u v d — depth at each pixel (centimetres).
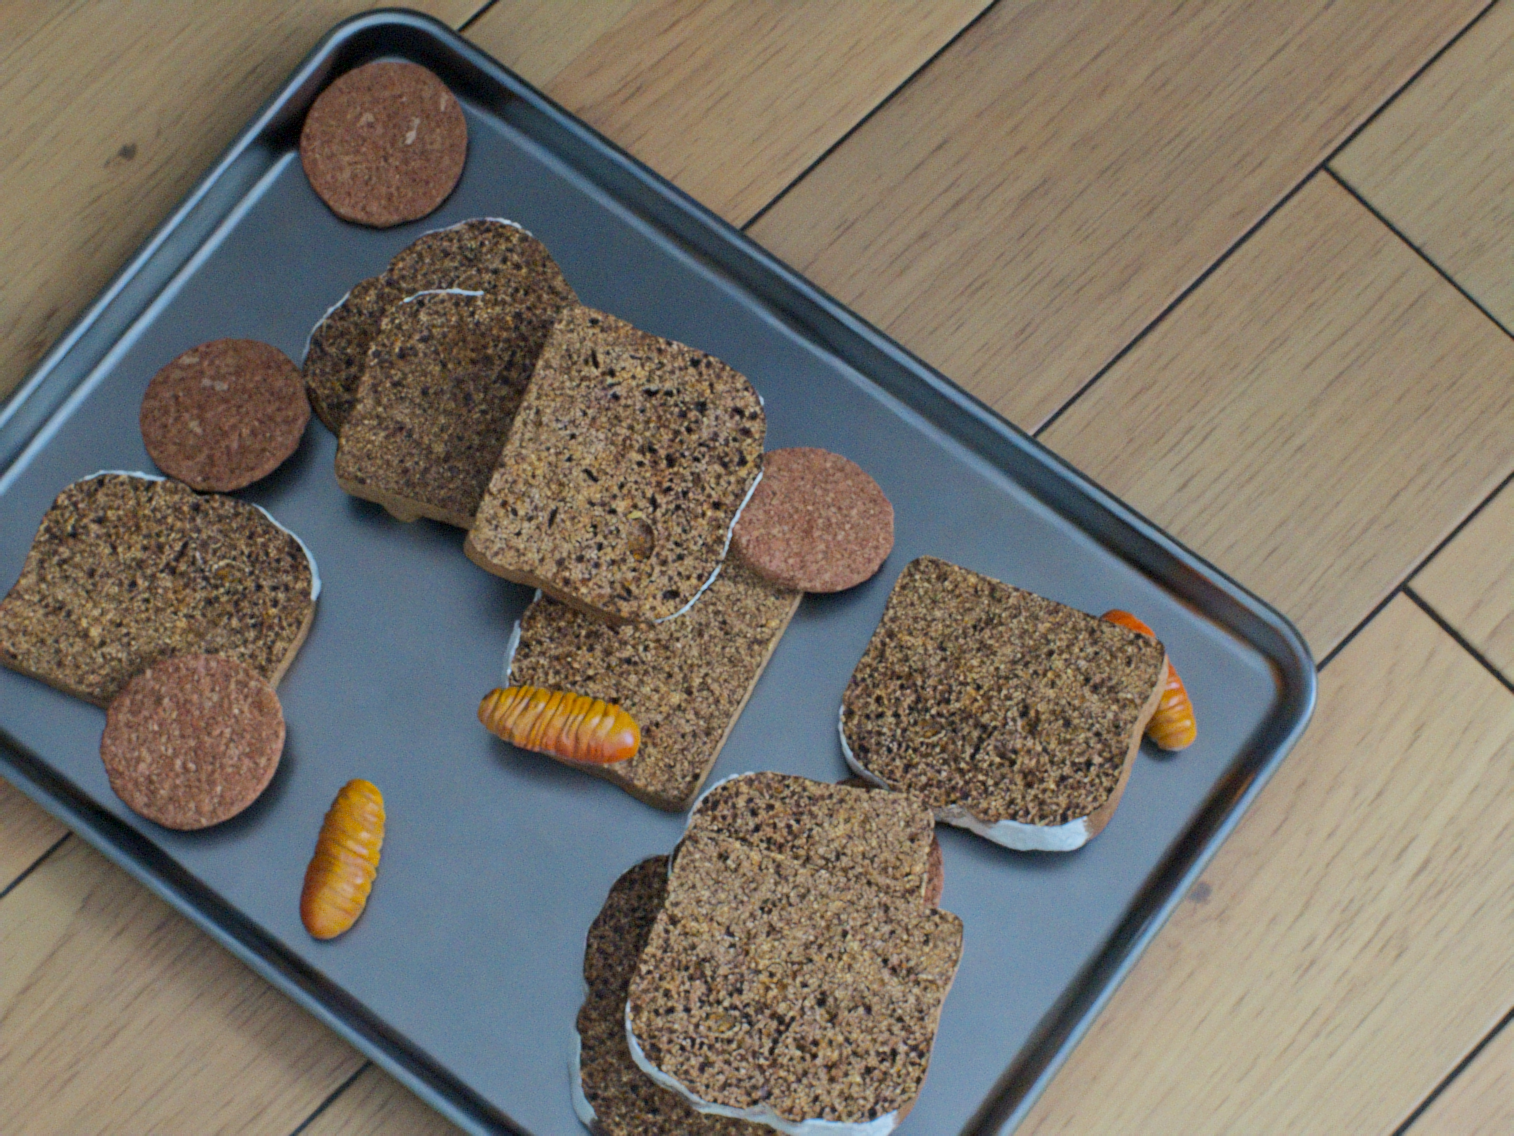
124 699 122.8
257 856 123.7
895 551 127.8
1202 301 131.2
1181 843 124.6
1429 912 124.4
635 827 124.4
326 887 121.4
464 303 126.8
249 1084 121.4
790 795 120.7
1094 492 126.1
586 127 130.0
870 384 129.6
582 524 122.4
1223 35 134.6
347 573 127.0
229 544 125.6
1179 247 131.8
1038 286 131.2
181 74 132.9
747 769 125.2
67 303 130.0
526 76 133.3
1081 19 134.6
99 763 124.6
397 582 127.0
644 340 124.5
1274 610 125.0
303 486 128.0
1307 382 130.3
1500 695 126.9
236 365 128.0
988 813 121.6
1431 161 133.2
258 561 125.4
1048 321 130.8
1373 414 130.0
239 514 125.9
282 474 128.1
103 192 131.4
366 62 133.0
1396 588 128.1
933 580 125.0
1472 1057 122.9
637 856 124.1
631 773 123.4
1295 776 125.8
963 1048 122.3
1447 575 128.1
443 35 131.0
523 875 123.8
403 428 125.4
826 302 128.1
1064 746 122.0
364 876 122.0
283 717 125.3
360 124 131.3
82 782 124.4
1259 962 123.7
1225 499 128.8
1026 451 126.7
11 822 124.0
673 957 117.1
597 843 124.2
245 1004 122.2
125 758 122.3
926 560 125.3
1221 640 127.1
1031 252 131.6
